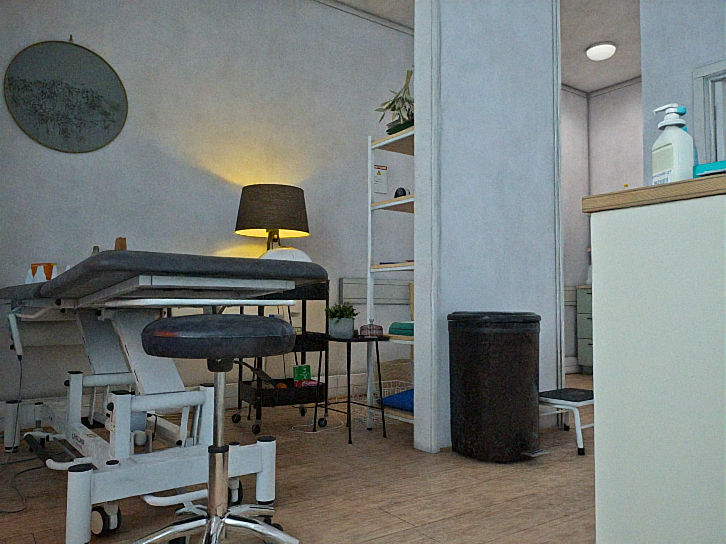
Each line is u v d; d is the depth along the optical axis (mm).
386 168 4376
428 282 2592
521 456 2393
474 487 2066
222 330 1263
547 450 2601
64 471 2224
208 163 3572
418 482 2119
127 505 1857
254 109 3768
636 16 4351
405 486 2072
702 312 902
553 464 2373
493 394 2375
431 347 2564
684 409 918
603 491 1027
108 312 2077
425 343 2592
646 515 962
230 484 1821
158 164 3395
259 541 1584
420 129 2680
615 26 4509
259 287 1582
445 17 2713
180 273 1409
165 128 3428
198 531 1373
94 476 1526
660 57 3801
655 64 3827
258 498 1834
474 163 2783
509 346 2386
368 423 2990
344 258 4125
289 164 3900
